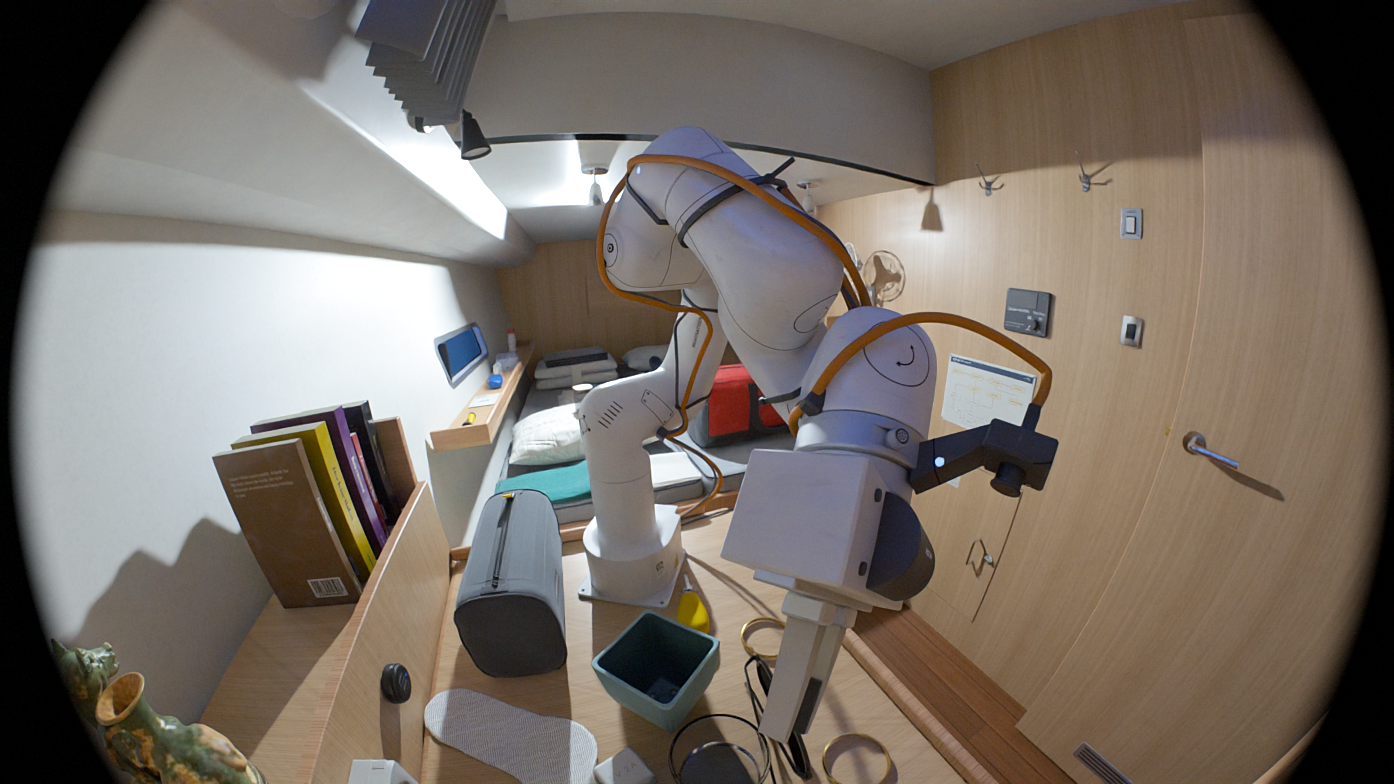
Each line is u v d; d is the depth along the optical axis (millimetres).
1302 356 237
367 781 165
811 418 221
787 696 167
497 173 906
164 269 212
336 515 326
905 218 1225
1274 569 278
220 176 200
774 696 171
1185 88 330
